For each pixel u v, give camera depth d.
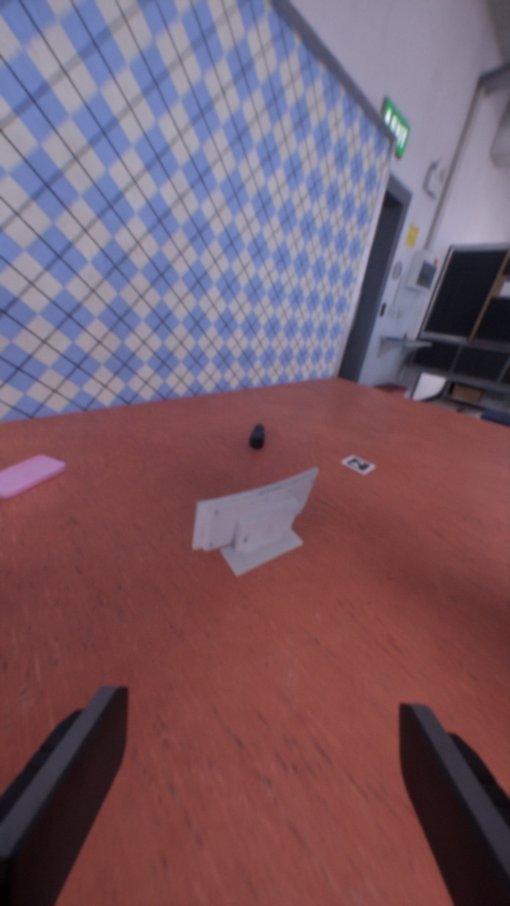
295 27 0.700
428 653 0.290
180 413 0.792
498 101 2.493
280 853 0.174
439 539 0.448
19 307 0.568
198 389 0.949
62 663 0.246
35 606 0.285
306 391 1.172
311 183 0.925
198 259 0.773
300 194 0.913
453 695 0.259
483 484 0.629
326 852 0.176
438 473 0.651
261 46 0.672
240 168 0.752
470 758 0.066
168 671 0.249
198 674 0.250
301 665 0.266
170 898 0.157
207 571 0.345
